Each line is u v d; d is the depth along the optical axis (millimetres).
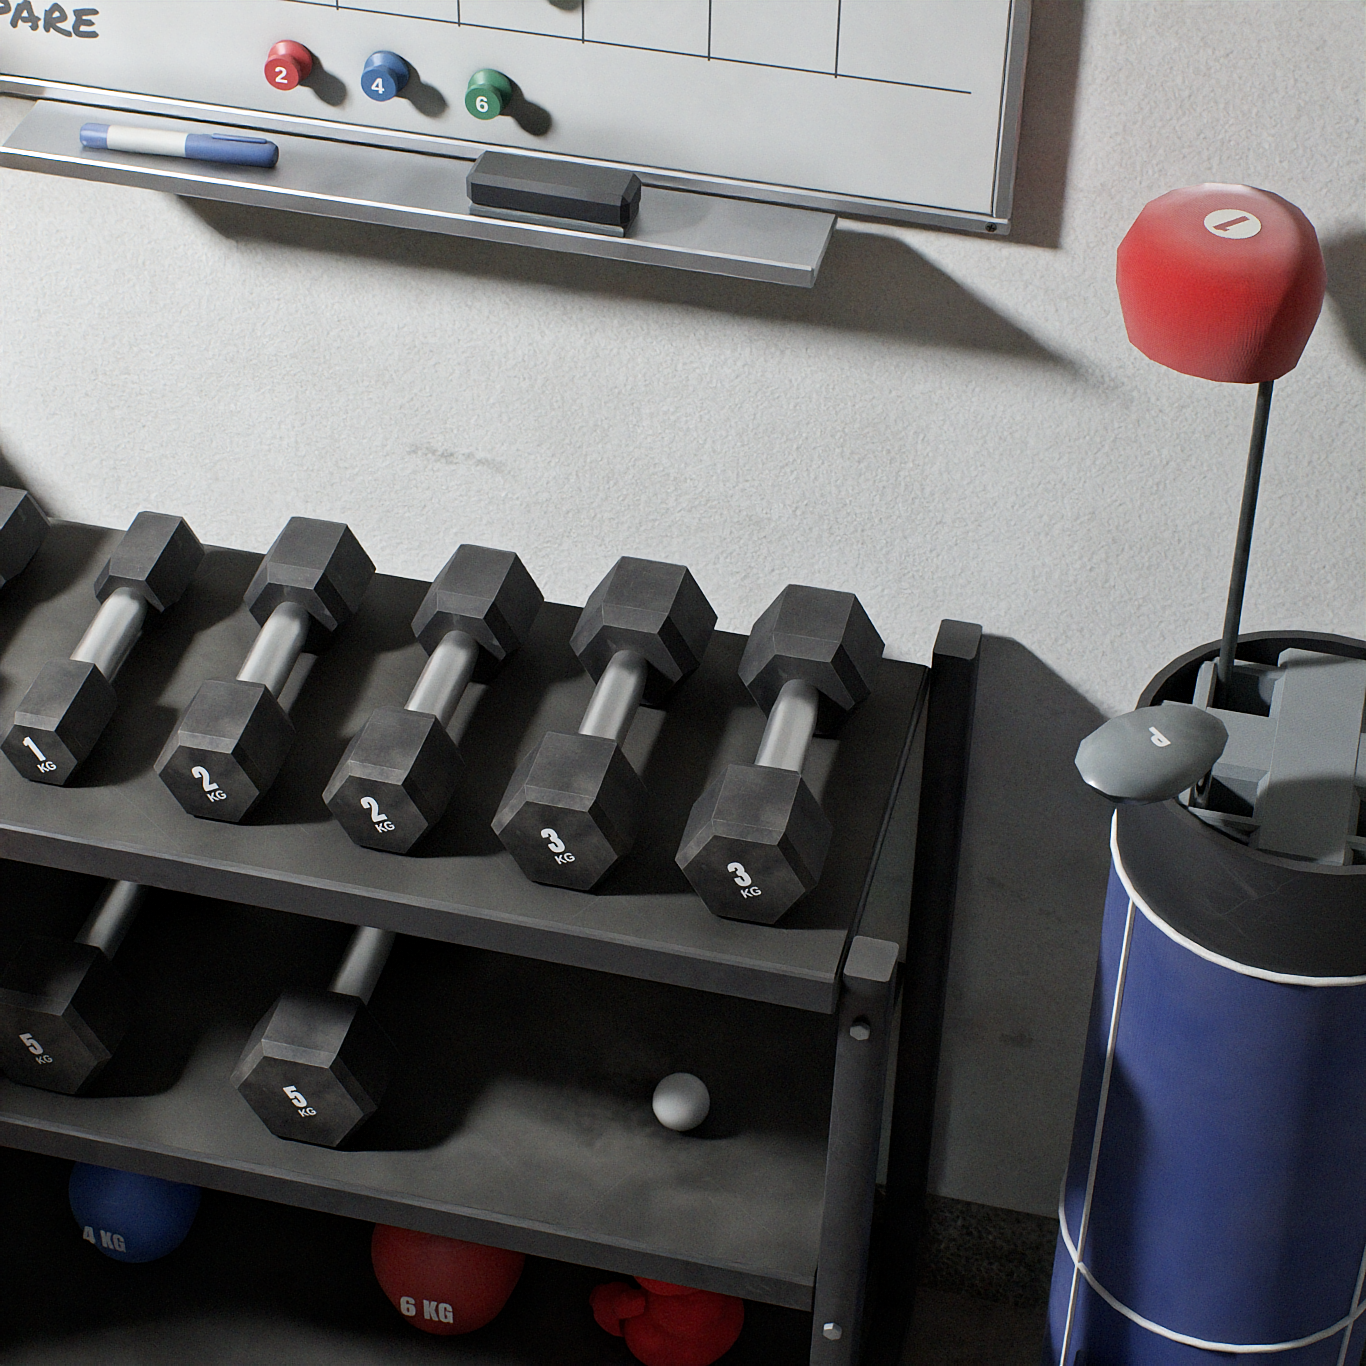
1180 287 1919
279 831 2150
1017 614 2296
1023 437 2197
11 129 2241
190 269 2281
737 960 2047
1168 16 1971
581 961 2079
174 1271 2640
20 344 2364
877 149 2062
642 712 2247
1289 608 2234
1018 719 2358
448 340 2265
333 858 2131
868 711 2251
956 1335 2763
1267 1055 2067
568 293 2214
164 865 2119
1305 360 2104
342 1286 2630
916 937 2453
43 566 2363
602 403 2267
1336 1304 2254
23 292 2332
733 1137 2347
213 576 2357
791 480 2270
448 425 2314
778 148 2080
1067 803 2399
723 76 2056
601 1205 2297
